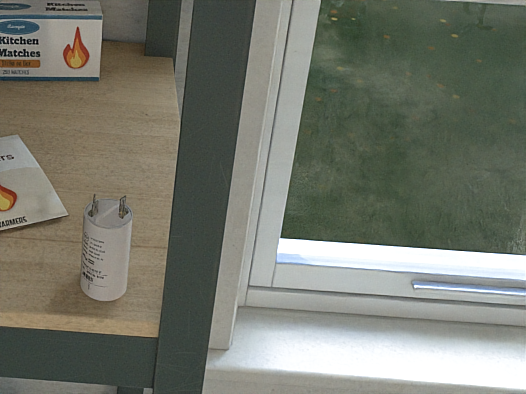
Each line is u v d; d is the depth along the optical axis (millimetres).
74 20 877
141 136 818
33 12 874
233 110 525
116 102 872
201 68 515
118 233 596
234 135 533
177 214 560
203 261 575
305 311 1254
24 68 896
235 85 518
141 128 830
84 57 896
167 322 599
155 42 957
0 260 655
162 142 810
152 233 691
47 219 695
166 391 627
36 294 625
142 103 872
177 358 613
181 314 596
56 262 656
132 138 814
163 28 949
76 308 614
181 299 590
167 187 747
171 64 950
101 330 611
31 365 627
